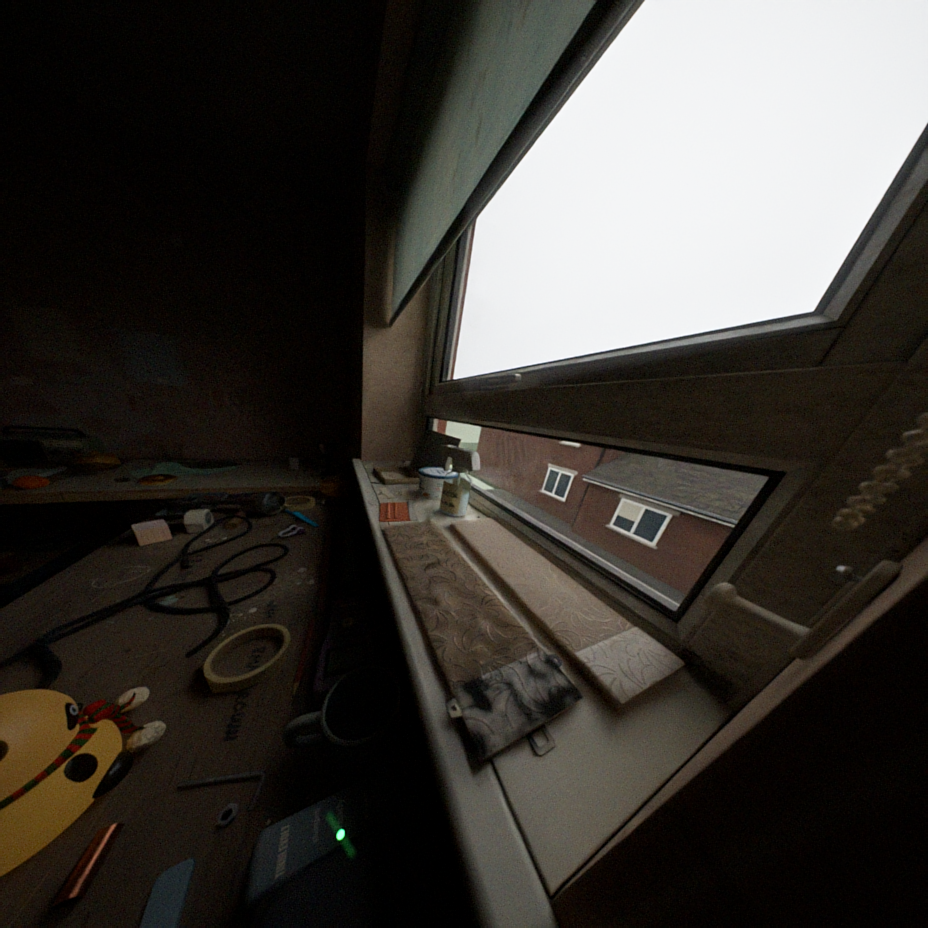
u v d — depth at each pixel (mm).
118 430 1169
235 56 668
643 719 188
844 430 159
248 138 879
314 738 262
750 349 206
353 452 1399
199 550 561
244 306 1165
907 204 150
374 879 157
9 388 1000
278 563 563
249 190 1033
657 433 252
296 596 475
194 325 1128
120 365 1090
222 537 640
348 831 189
